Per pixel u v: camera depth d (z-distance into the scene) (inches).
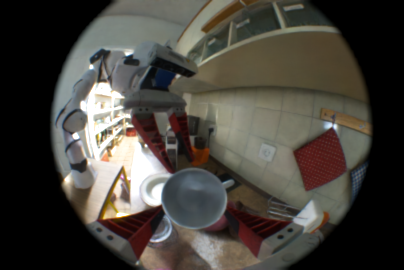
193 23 16.75
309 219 2.76
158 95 5.40
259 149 17.14
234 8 4.52
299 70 6.43
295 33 2.46
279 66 7.70
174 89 34.85
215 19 6.87
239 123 21.44
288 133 12.58
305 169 8.49
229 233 7.10
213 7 8.56
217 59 10.09
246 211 10.52
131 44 25.26
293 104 11.67
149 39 30.26
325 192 4.85
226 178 20.39
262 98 16.58
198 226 2.69
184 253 3.53
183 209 4.47
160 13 21.57
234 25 6.99
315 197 6.11
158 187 13.43
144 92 4.56
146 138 4.17
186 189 6.00
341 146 4.00
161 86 5.48
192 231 7.06
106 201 5.63
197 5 20.13
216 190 4.70
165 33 33.82
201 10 13.08
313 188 6.51
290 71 7.58
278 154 13.84
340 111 4.63
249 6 3.64
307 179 7.78
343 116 4.06
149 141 4.16
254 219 2.28
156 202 9.49
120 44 20.90
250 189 16.73
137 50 5.16
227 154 24.32
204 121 33.47
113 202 19.52
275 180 13.50
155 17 23.70
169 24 31.93
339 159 3.95
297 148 11.06
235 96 22.28
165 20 28.86
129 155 65.00
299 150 10.01
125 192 27.18
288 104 12.43
